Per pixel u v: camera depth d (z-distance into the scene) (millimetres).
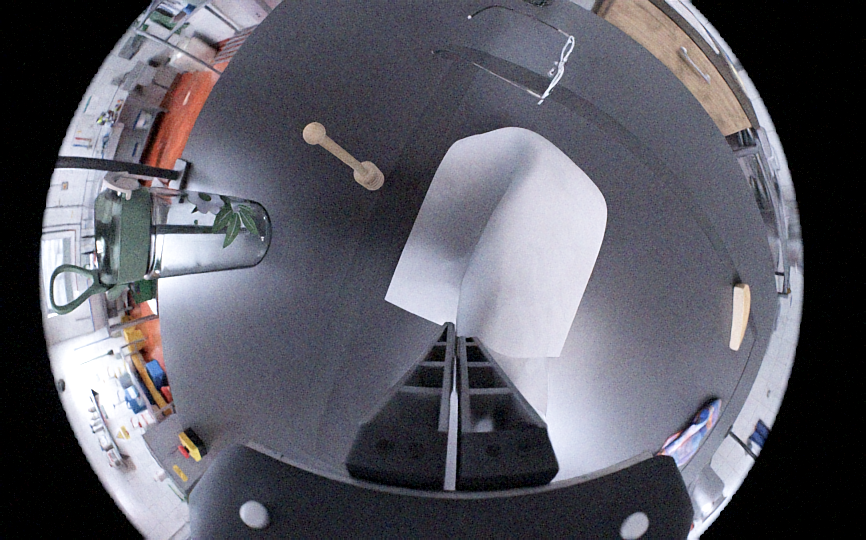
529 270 121
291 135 210
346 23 184
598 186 178
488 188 186
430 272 205
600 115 166
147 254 80
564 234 132
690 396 174
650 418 190
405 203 204
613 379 195
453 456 228
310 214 216
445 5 167
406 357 219
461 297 116
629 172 170
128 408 831
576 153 178
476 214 196
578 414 204
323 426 245
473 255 123
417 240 204
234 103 216
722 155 118
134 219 64
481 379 74
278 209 220
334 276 219
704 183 144
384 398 58
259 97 210
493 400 59
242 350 250
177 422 1239
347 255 216
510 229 118
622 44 134
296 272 225
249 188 223
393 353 221
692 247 162
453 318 208
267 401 255
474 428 63
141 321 1000
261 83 208
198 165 234
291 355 238
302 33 192
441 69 184
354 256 214
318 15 185
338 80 197
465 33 173
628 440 198
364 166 179
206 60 1041
